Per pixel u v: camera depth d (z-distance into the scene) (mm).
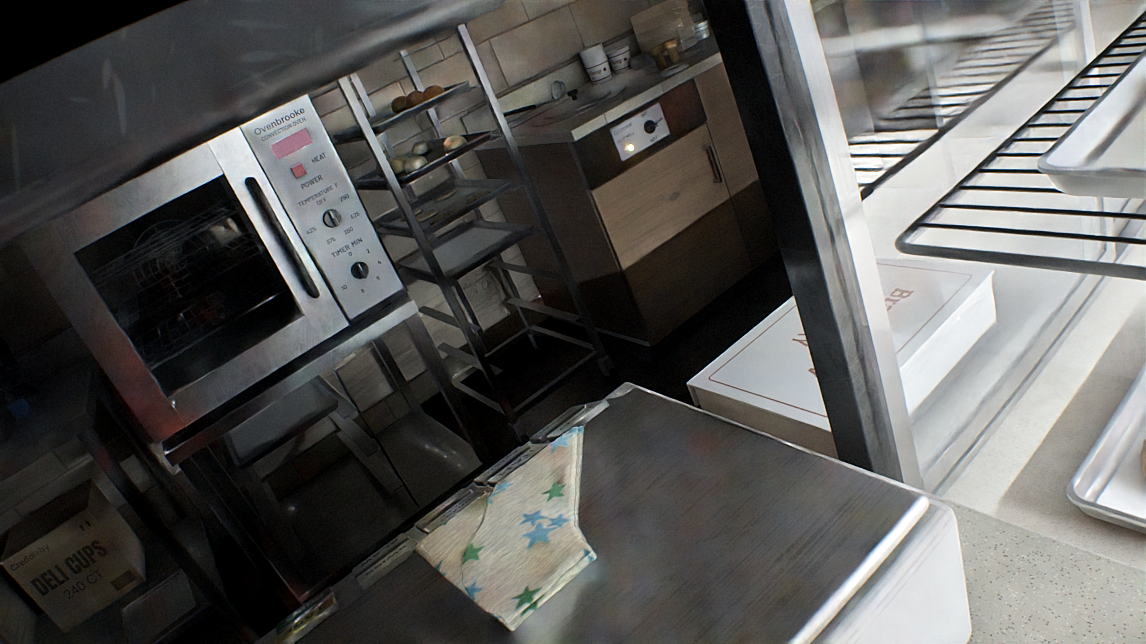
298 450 2605
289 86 115
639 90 2378
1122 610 365
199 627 2242
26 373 2071
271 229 1788
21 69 93
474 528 433
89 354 2167
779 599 313
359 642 389
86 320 1585
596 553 384
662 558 363
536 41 2881
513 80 2853
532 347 3080
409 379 2804
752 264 2742
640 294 2468
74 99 97
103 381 2163
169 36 103
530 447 580
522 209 2752
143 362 1670
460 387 2711
